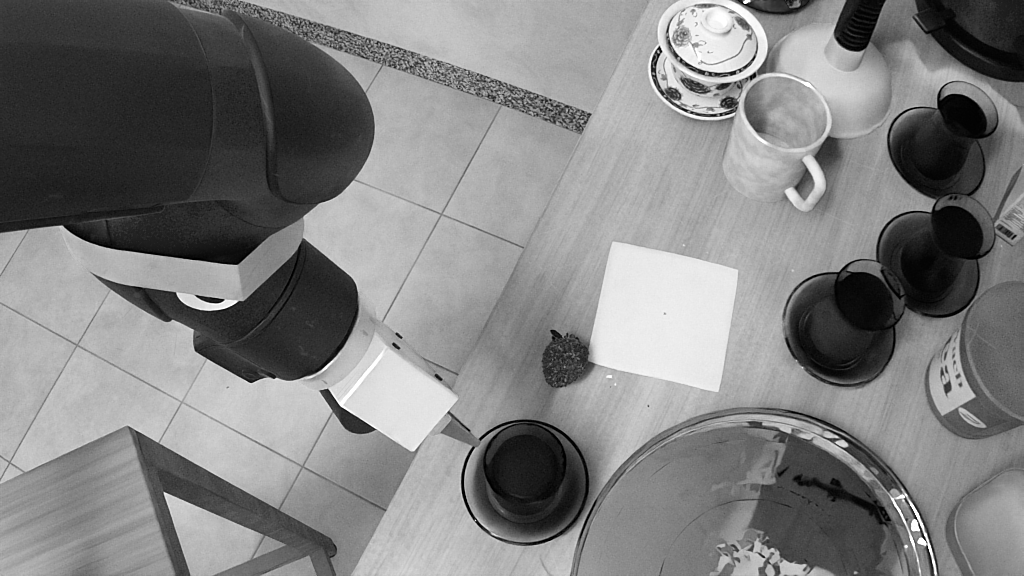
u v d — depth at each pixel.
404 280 1.768
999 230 0.670
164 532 0.765
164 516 0.788
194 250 0.432
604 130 0.789
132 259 0.438
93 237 0.444
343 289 0.522
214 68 0.305
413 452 1.665
